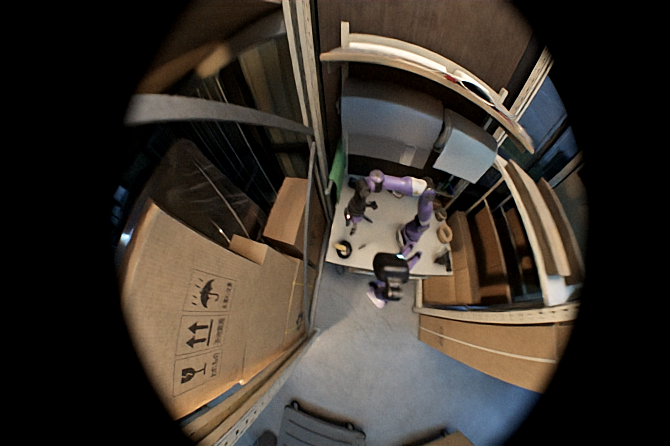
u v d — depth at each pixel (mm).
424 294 1217
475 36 157
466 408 521
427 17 191
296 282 799
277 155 1090
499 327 308
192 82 269
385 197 883
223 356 193
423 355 974
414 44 287
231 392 600
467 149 364
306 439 449
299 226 807
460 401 599
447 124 359
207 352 145
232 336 248
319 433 498
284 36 356
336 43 337
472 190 844
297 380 858
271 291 516
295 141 952
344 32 282
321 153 761
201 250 180
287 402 717
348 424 635
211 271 207
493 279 598
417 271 664
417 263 685
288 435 441
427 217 465
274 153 1068
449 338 657
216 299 213
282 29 247
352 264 686
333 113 617
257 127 718
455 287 756
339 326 1159
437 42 247
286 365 447
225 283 253
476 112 383
